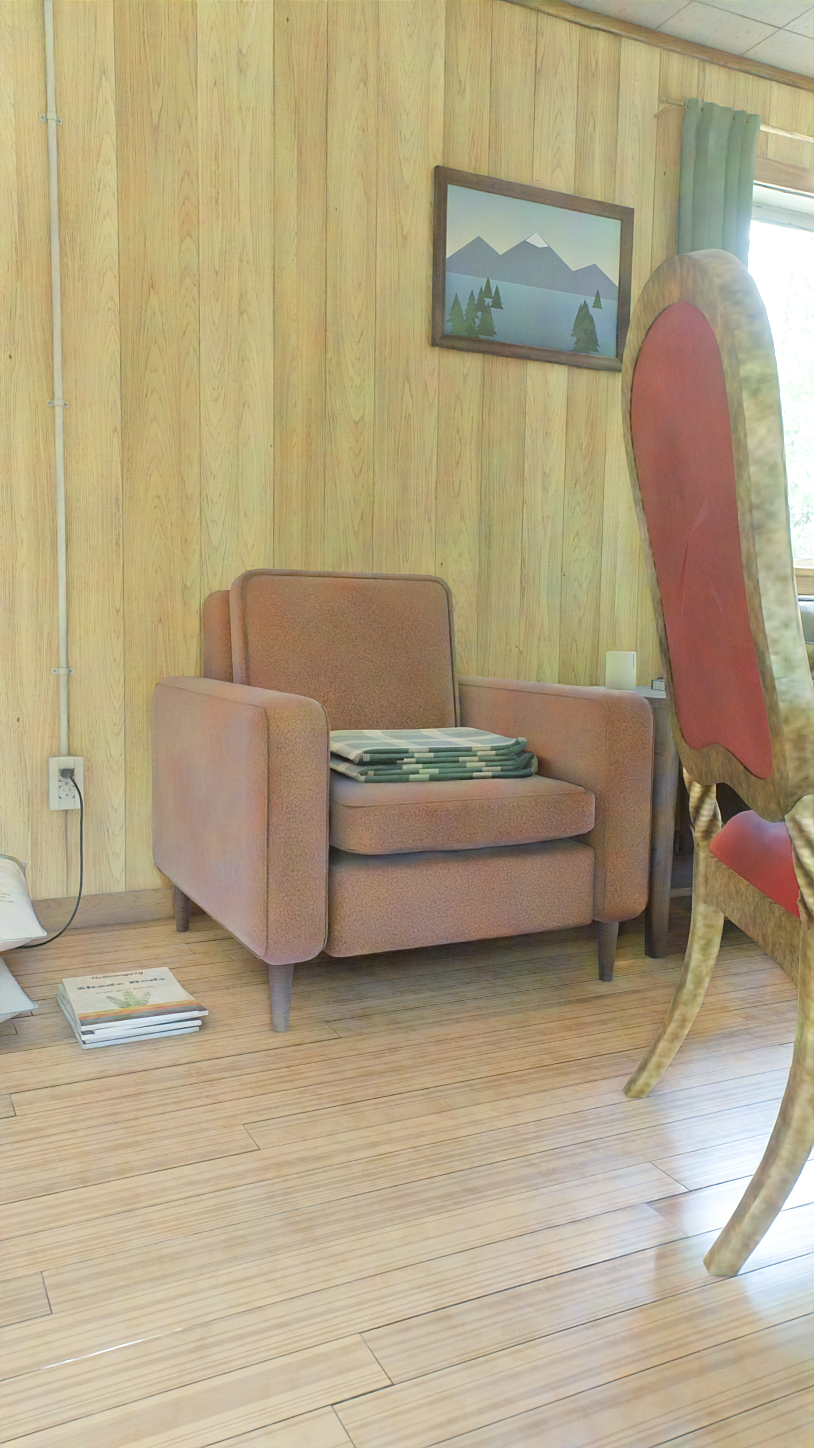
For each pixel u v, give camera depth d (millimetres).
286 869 1859
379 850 1934
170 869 2395
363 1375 1077
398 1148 1533
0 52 2376
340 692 2460
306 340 2724
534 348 2992
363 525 2834
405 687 2538
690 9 2970
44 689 2525
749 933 1456
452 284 2879
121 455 2559
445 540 2942
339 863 1967
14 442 2451
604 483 3149
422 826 1955
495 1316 1171
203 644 2678
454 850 2090
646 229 3133
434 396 2890
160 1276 1233
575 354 3051
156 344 2567
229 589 2694
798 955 1278
